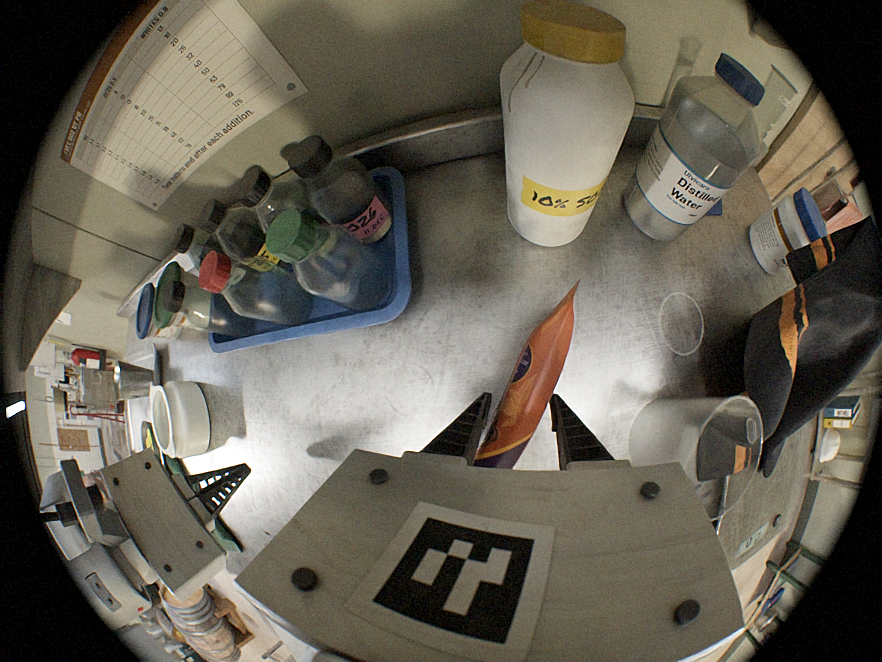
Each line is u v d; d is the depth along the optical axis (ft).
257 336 0.767
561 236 0.649
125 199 0.540
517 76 0.290
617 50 0.183
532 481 0.233
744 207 0.567
